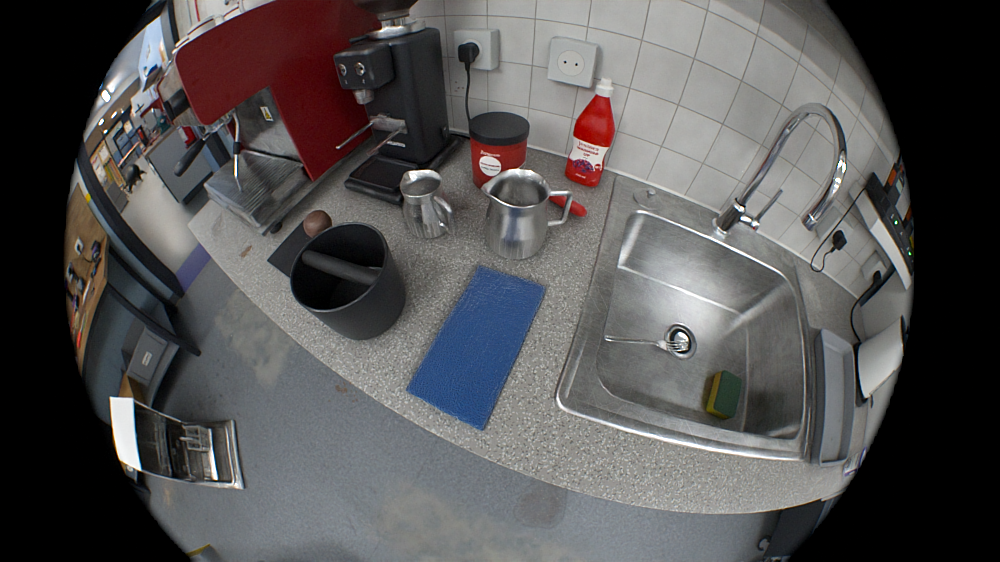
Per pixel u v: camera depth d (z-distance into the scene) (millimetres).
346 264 310
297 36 319
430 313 385
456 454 975
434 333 367
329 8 337
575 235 470
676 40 317
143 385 732
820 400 224
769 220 448
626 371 486
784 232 438
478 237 467
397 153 544
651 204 509
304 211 517
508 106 578
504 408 308
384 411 1073
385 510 807
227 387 1037
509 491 880
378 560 650
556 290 406
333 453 935
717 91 343
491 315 372
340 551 647
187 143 1622
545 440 284
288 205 473
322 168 520
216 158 1555
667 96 405
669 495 223
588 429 289
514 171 403
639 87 420
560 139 589
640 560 610
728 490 204
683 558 554
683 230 489
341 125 519
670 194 540
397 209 510
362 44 363
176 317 1244
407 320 378
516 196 452
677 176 516
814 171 302
